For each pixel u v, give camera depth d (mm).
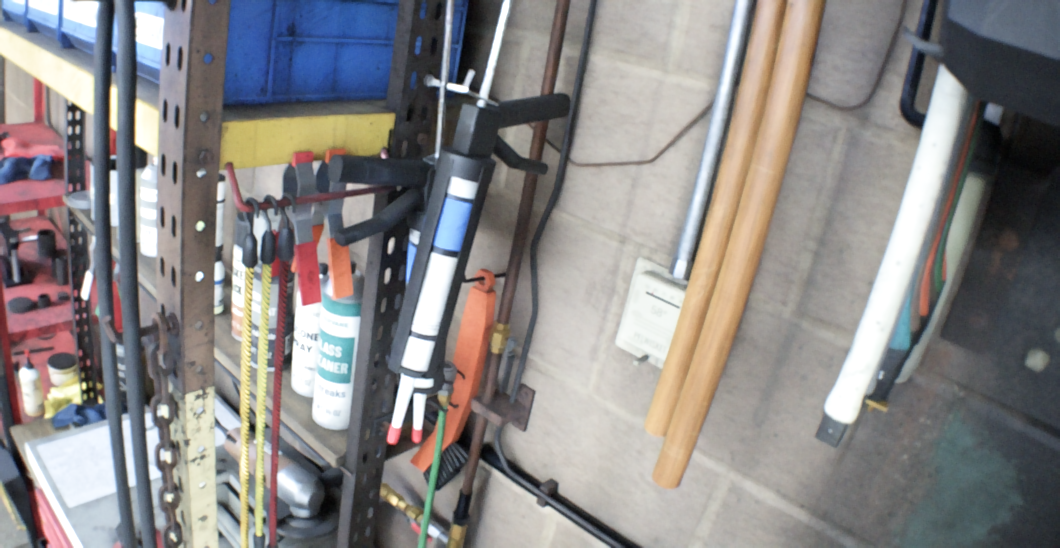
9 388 1817
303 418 997
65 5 888
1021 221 499
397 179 707
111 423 704
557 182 854
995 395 537
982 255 530
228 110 657
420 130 783
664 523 832
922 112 556
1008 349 524
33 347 2416
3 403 1703
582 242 862
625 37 771
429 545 1181
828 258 646
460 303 1030
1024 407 516
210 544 780
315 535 1031
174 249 634
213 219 637
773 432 714
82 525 1162
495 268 971
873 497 636
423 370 730
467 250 699
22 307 1884
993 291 525
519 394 966
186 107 577
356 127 723
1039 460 506
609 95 800
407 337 717
